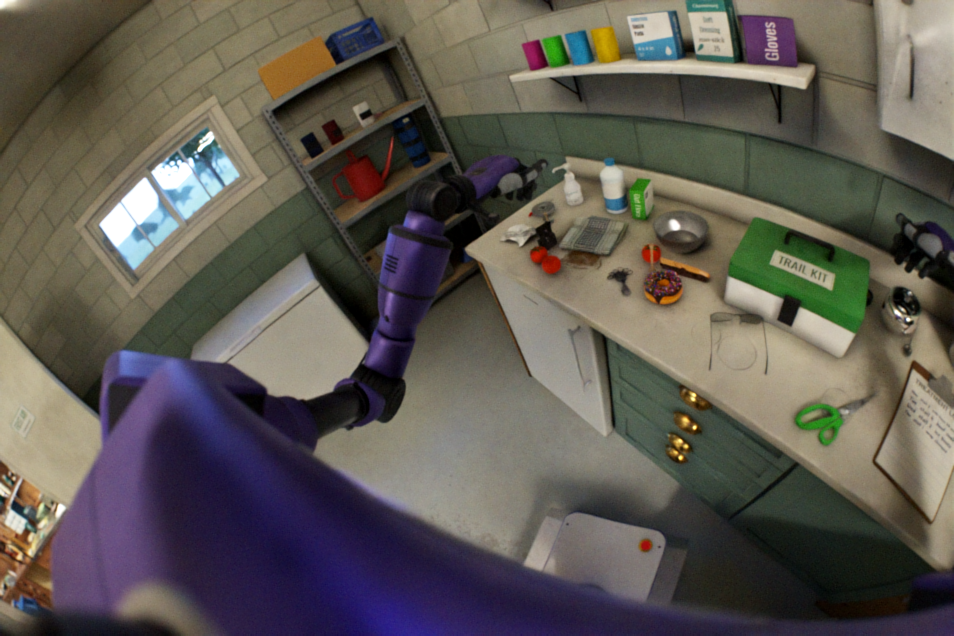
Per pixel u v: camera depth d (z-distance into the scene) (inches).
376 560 2.21
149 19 39.88
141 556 2.40
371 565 2.14
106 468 4.20
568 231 43.18
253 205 78.01
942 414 8.29
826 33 11.86
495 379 76.85
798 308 19.91
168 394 5.20
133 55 42.28
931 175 9.17
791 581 24.82
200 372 6.71
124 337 68.11
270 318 69.43
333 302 76.95
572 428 61.47
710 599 30.17
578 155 52.58
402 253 26.99
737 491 28.31
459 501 58.99
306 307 73.34
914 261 13.01
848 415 14.94
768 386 20.54
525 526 51.31
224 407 4.80
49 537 40.61
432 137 91.42
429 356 89.96
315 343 78.06
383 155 91.16
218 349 68.35
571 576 34.71
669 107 32.85
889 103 8.03
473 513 56.31
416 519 5.24
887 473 10.14
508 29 43.08
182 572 2.17
